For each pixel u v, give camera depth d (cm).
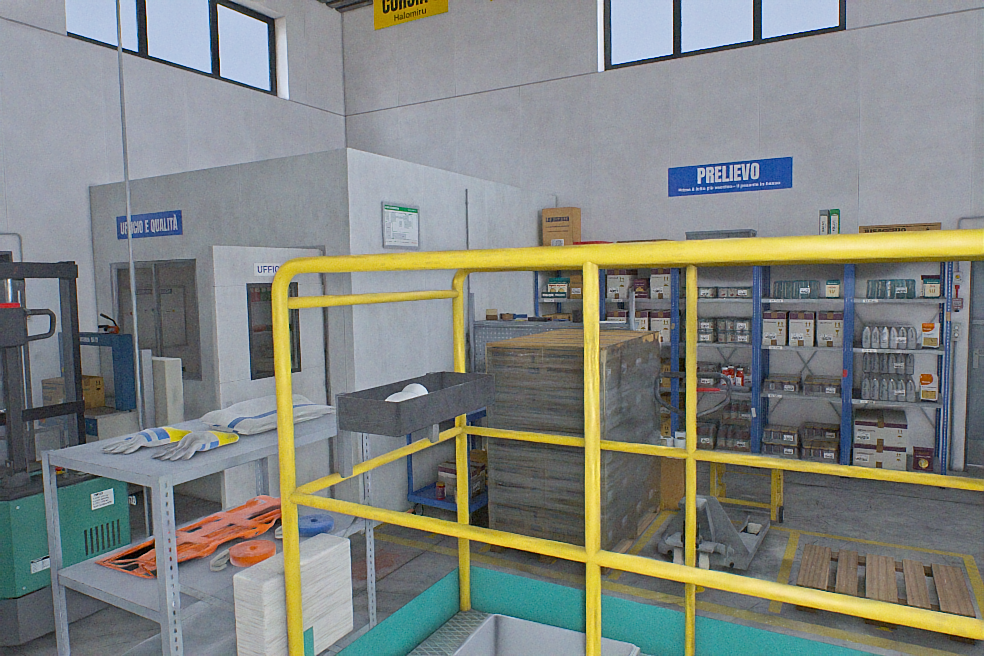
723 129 663.4
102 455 197.0
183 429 230.5
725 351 678.7
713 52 662.3
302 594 151.7
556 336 467.3
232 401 405.7
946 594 336.3
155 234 558.9
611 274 669.3
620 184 718.7
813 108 623.0
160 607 176.9
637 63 718.6
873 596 336.6
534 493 419.6
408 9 433.8
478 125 797.3
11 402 333.7
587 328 107.2
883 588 344.8
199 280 536.3
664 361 673.5
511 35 767.5
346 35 883.5
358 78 879.1
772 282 652.1
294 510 144.4
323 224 467.7
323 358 473.4
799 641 164.5
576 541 408.0
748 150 653.6
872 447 565.2
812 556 386.3
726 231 619.4
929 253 84.1
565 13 733.9
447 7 419.5
